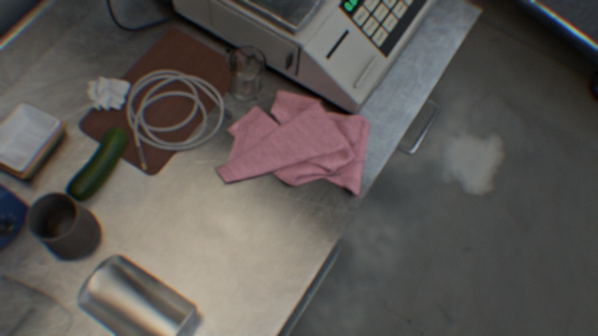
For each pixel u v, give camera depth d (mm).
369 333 1715
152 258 867
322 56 920
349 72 944
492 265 1839
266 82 1023
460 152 2014
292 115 985
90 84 987
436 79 1055
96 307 818
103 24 1052
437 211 1908
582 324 1775
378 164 967
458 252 1850
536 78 2186
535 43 2263
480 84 2152
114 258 846
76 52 1020
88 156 933
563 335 1755
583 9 1977
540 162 2022
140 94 986
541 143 2058
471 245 1864
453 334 1732
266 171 936
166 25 1061
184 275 859
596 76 2069
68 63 1009
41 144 883
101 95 970
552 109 2128
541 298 1803
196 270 864
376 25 980
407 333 1723
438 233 1874
